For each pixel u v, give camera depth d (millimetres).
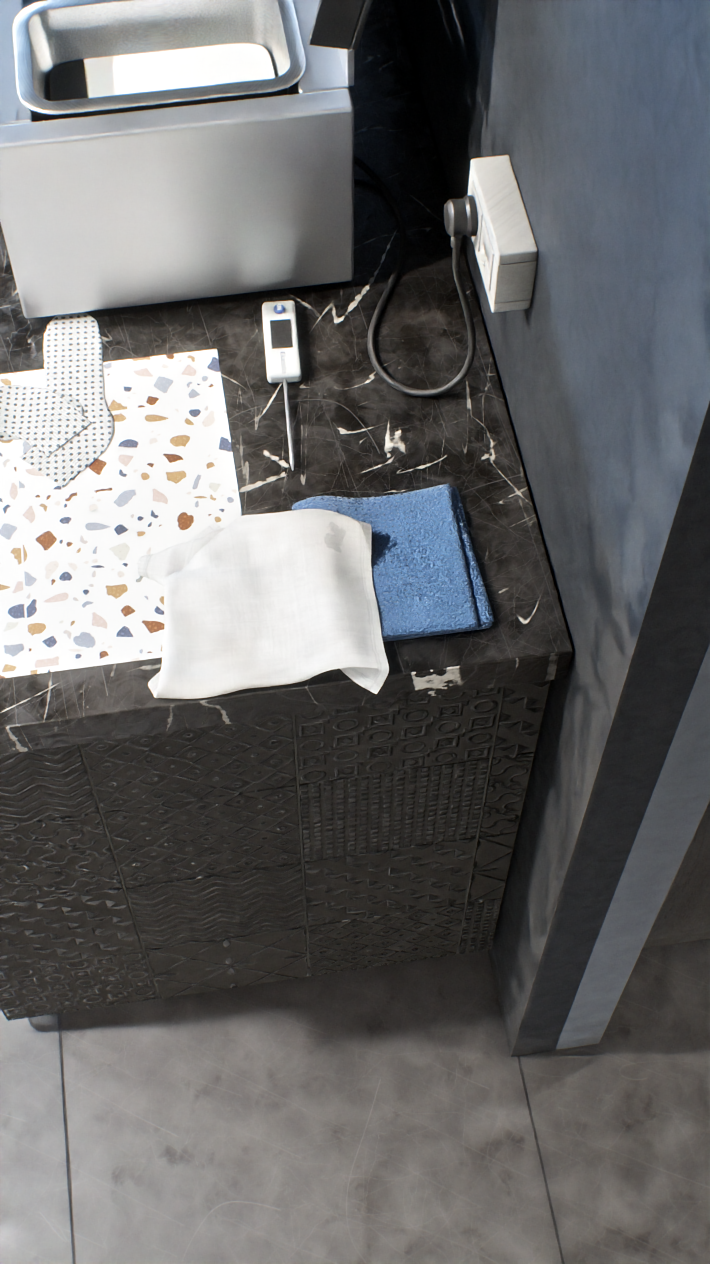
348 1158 2035
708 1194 2008
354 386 1558
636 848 1541
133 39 1537
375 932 1999
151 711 1371
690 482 1020
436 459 1508
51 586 1433
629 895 1650
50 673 1385
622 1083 2083
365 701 1415
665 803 1458
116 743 1473
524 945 1876
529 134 1311
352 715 1497
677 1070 2092
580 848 1520
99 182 1455
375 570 1428
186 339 1592
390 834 1747
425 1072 2093
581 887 1609
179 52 1551
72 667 1388
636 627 1184
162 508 1479
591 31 1092
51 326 1600
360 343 1588
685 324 975
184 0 1513
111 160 1436
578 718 1422
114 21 1519
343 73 1453
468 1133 2050
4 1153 2041
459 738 1571
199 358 1578
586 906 1658
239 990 2155
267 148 1451
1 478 1499
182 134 1423
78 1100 2077
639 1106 2067
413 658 1391
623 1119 2058
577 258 1211
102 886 1748
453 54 1583
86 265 1541
